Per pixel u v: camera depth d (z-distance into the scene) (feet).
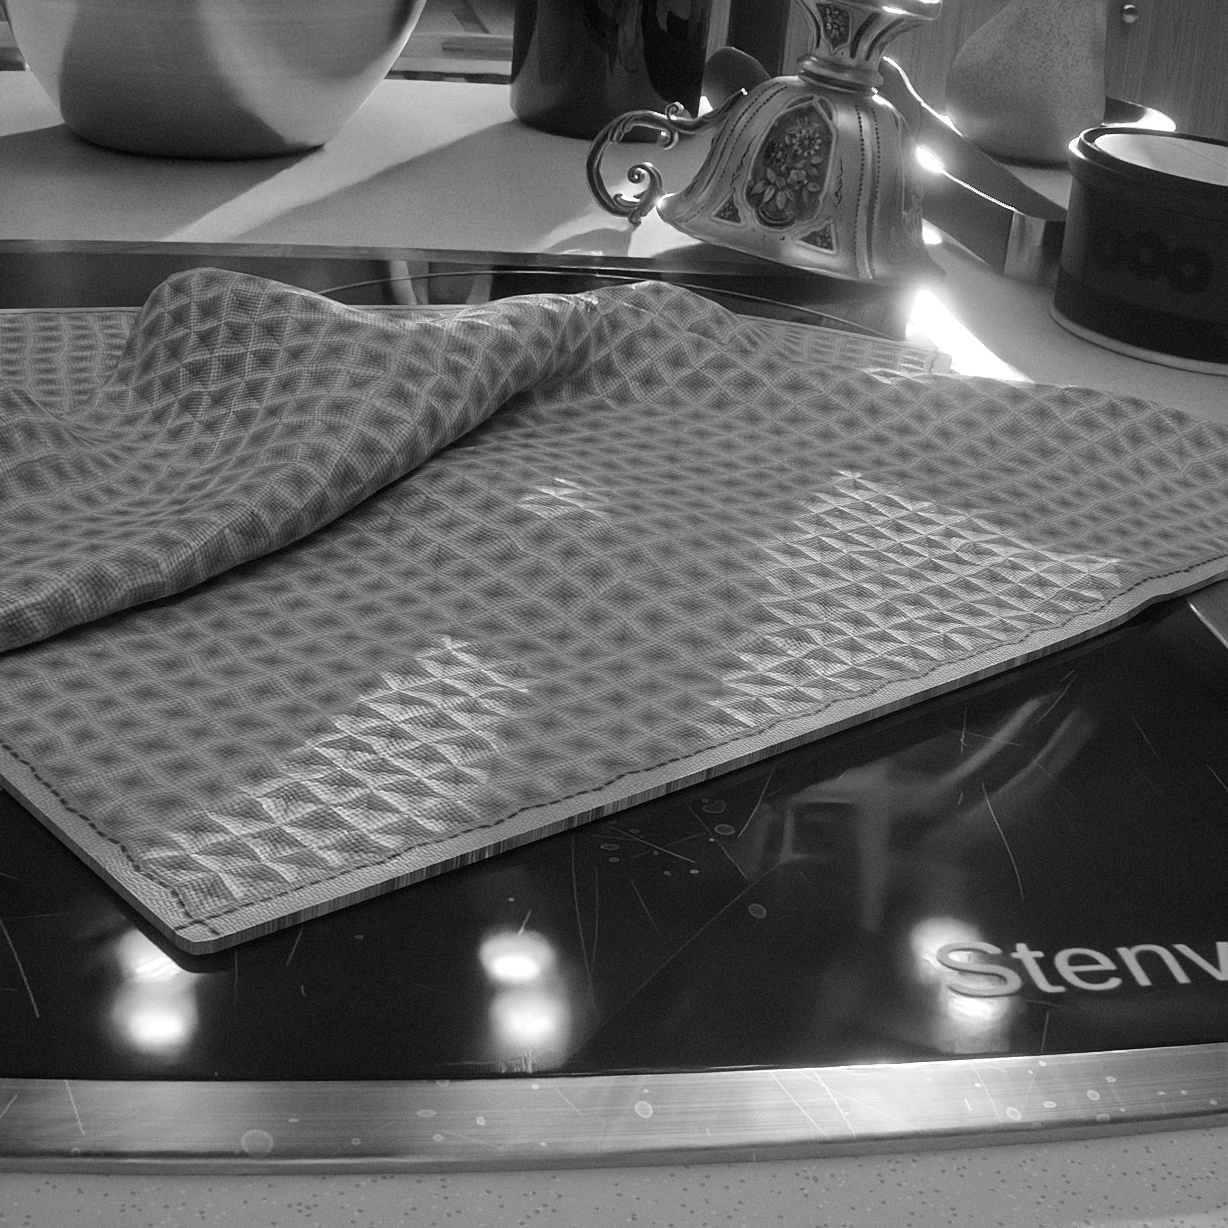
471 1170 0.837
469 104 2.840
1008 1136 0.880
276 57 2.295
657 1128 0.860
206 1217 0.793
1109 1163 0.874
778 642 1.285
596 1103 0.872
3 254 1.952
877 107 2.120
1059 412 1.654
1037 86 2.763
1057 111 2.771
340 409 1.379
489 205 2.312
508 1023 0.919
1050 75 2.759
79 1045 0.869
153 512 1.307
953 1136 0.875
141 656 1.189
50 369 1.629
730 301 2.006
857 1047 0.925
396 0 2.362
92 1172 0.807
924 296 2.098
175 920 0.949
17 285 1.861
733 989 0.959
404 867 1.012
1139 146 2.076
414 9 2.425
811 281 2.105
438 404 1.422
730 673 1.242
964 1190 0.852
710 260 2.180
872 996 0.963
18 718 1.107
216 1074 0.862
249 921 0.955
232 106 2.332
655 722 1.177
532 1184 0.834
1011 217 2.224
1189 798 1.168
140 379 1.506
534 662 1.231
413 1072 0.879
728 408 1.621
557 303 1.575
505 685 1.201
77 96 2.354
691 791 1.127
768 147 2.099
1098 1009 0.966
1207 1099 0.905
